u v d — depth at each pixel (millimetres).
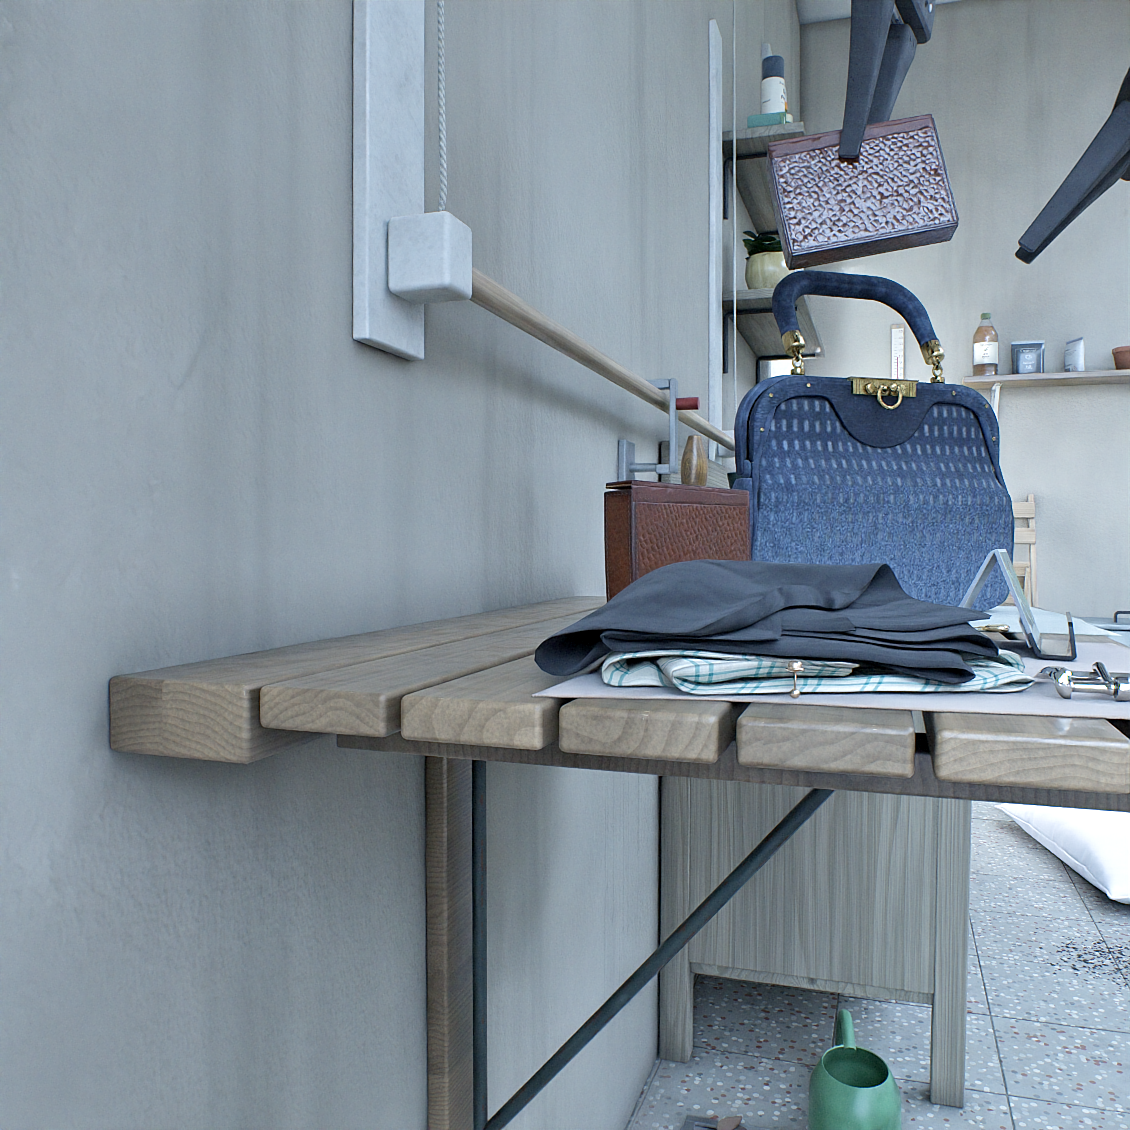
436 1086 727
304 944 575
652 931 1444
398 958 687
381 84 627
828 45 3654
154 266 452
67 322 403
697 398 1217
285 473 553
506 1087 887
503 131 858
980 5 3479
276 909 548
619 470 1232
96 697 421
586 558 1108
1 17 369
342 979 616
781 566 562
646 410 1374
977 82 3491
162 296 457
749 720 337
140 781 447
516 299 743
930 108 3545
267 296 535
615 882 1242
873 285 853
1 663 375
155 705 418
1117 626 3023
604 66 1159
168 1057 464
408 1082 703
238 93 508
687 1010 1463
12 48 374
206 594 490
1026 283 3459
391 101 640
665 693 383
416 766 712
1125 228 3352
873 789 372
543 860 979
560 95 1005
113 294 428
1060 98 3405
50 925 397
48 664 396
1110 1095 1366
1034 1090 1383
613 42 1196
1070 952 1855
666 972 1471
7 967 377
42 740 394
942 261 3548
